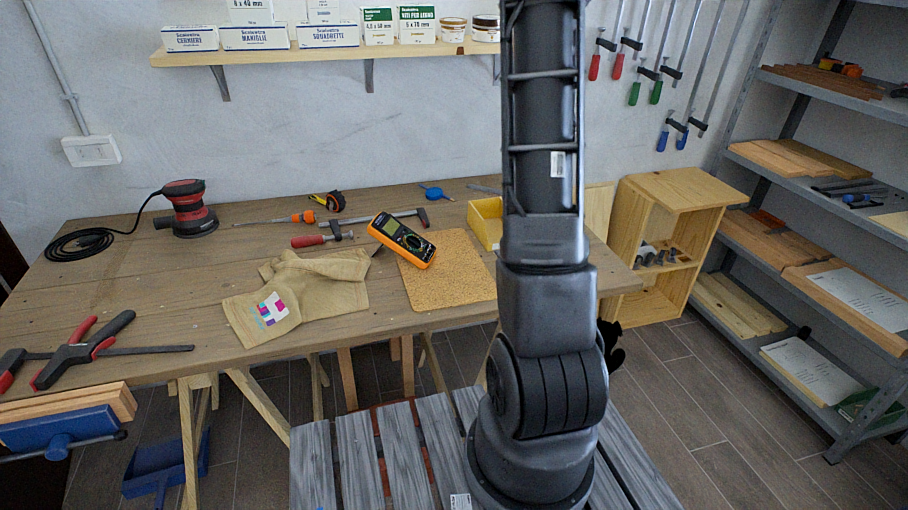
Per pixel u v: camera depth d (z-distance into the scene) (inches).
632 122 70.10
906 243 52.05
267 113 54.79
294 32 50.87
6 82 46.15
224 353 37.57
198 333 39.35
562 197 20.87
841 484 62.04
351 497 26.77
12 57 45.25
